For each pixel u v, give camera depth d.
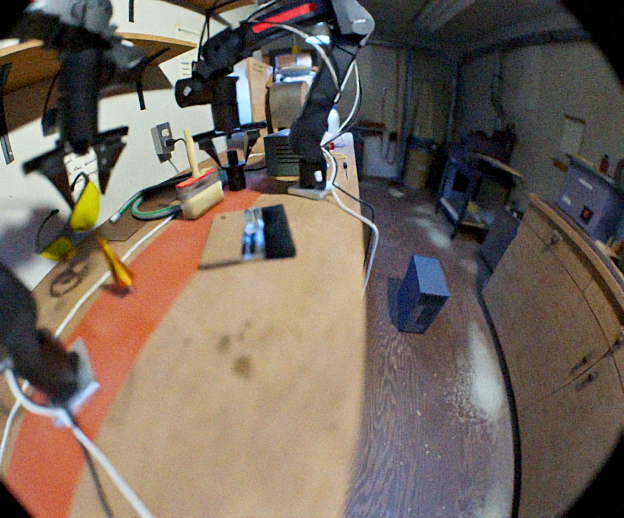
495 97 0.976
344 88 2.474
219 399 0.143
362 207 2.321
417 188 2.793
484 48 0.925
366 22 0.200
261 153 0.855
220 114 0.321
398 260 1.585
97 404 0.116
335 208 0.390
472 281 1.339
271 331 0.196
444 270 1.465
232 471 0.098
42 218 0.258
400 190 2.763
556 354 0.398
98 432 0.095
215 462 0.102
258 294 0.234
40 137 0.191
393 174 3.182
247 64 0.622
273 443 0.117
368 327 1.146
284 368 0.166
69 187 0.143
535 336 0.569
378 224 2.020
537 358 0.512
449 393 0.768
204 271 0.268
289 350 0.180
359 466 0.588
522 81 0.721
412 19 0.923
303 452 0.112
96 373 0.139
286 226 0.324
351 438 0.117
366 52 2.012
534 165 0.943
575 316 0.339
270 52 0.804
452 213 1.779
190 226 0.365
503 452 0.415
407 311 1.022
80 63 0.071
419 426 0.680
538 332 0.554
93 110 0.124
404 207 2.325
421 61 1.862
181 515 0.061
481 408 0.650
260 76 0.733
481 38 0.941
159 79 0.492
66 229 0.163
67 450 0.063
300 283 0.245
